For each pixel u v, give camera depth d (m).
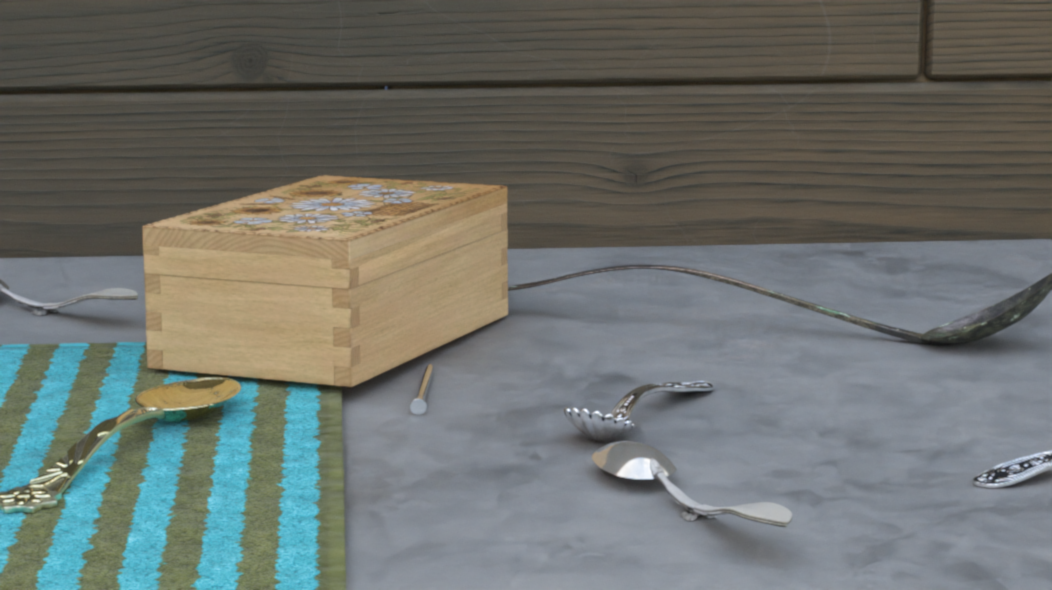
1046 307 1.148
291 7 1.244
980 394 1.001
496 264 1.111
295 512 0.842
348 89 1.266
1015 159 1.294
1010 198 1.298
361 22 1.249
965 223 1.300
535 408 0.981
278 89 1.263
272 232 0.991
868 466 0.905
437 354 1.065
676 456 0.918
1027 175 1.296
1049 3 1.276
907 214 1.296
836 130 1.282
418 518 0.847
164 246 1.006
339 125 1.261
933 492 0.875
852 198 1.291
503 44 1.258
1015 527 0.837
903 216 1.296
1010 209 1.300
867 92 1.279
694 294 1.175
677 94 1.271
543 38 1.258
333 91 1.259
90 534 0.820
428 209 1.049
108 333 1.102
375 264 0.996
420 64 1.256
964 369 1.039
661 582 0.784
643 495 0.872
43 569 0.786
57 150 1.252
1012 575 0.790
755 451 0.924
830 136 1.283
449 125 1.265
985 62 1.280
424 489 0.879
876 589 0.778
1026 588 0.778
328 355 0.985
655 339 1.090
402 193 1.094
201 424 0.947
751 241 1.292
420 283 1.037
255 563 0.791
